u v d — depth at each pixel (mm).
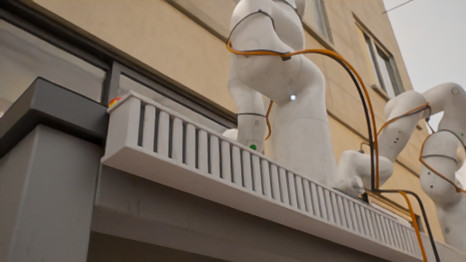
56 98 268
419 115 1247
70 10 1900
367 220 474
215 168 311
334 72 4204
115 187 286
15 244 224
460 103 1257
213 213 348
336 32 4797
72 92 282
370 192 3759
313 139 635
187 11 2574
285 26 752
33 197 242
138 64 2143
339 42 4729
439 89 1279
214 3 2928
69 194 259
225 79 2640
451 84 1264
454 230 1147
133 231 315
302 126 647
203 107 2450
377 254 510
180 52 2398
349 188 566
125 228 309
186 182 304
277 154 664
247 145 967
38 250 232
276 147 671
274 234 399
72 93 279
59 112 266
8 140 281
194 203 336
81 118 276
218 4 2966
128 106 275
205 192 321
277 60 664
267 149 2678
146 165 278
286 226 419
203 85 2437
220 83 2579
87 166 277
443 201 1189
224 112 2558
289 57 660
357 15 5855
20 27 1784
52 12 1824
